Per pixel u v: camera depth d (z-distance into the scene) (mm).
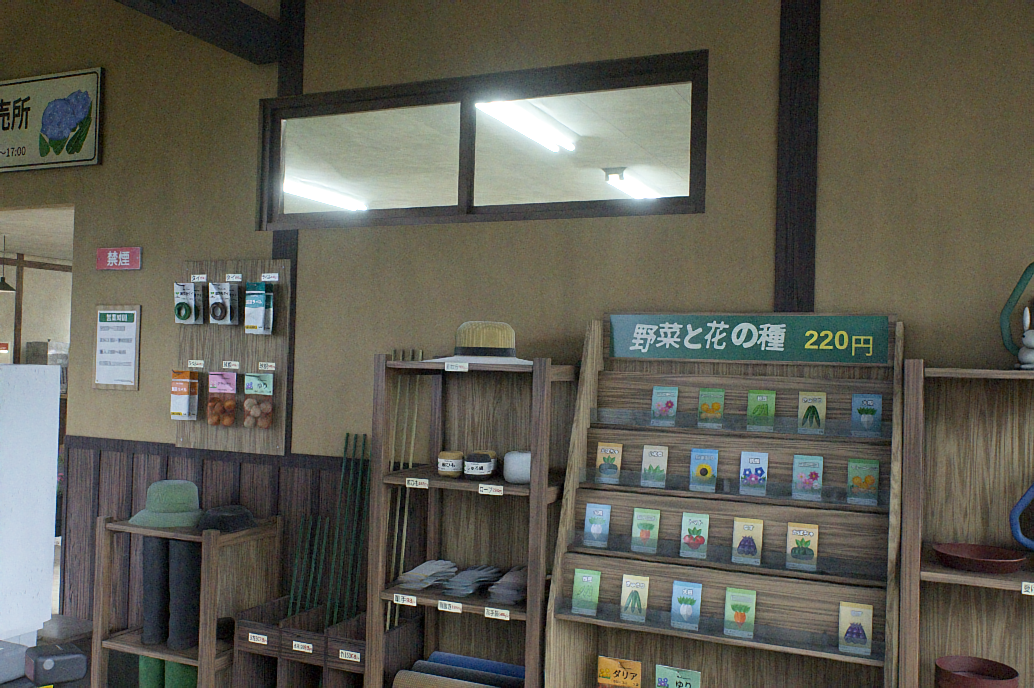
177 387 3563
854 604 2332
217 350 3597
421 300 3250
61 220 8976
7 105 4110
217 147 3646
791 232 2738
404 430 3216
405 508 3167
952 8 2584
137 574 3751
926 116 2603
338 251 3399
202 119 3682
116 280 3846
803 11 2743
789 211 2742
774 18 2783
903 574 2178
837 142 2699
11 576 2302
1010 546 2476
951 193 2572
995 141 2531
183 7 3078
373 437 2842
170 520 3306
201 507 3622
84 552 3874
